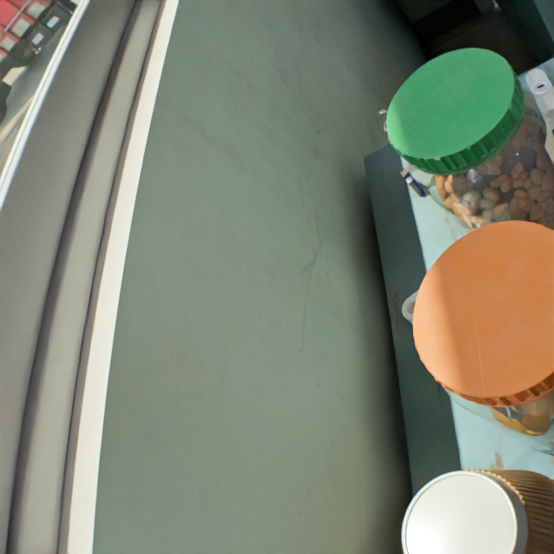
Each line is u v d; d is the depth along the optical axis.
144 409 0.280
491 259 0.306
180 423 0.296
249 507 0.311
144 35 0.469
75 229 0.327
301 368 0.411
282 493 0.339
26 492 0.237
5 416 0.252
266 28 0.630
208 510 0.285
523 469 0.379
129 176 0.358
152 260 0.329
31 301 0.291
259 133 0.504
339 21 0.931
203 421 0.311
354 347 0.491
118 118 0.398
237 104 0.493
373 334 0.532
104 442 0.252
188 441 0.295
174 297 0.332
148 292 0.316
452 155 0.362
